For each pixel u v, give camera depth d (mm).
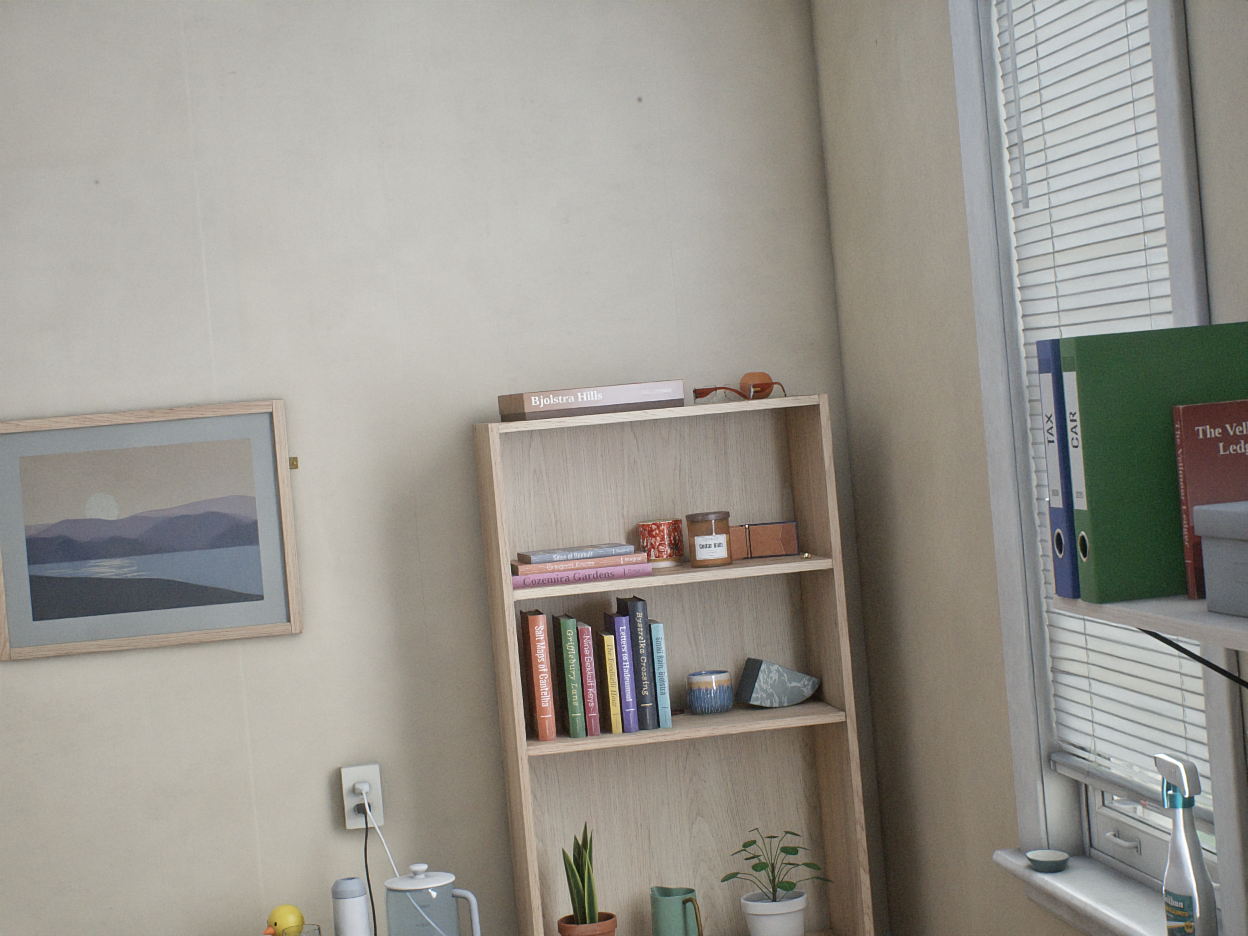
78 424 4566
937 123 4028
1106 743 3562
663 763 4729
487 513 4540
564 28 4716
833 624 4520
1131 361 2717
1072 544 2793
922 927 4591
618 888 4719
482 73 4693
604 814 4713
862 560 4785
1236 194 2873
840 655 4488
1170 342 2726
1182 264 3004
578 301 4727
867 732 4826
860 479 4746
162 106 4602
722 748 4746
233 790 4640
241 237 4628
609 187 4734
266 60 4631
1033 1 3578
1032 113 3631
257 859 4649
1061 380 2788
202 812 4632
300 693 4657
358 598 4671
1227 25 2854
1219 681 3009
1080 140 3439
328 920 4671
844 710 4496
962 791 4240
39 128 4568
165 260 4607
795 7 4784
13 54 4559
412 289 4679
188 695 4625
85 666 4595
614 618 4465
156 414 4588
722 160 4767
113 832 4608
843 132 4630
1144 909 3394
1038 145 3620
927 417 4243
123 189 4594
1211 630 2410
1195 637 2453
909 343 4315
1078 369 2706
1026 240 3715
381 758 4682
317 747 4664
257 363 4636
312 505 4656
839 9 4576
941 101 3995
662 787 4729
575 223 4724
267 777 4650
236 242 4627
